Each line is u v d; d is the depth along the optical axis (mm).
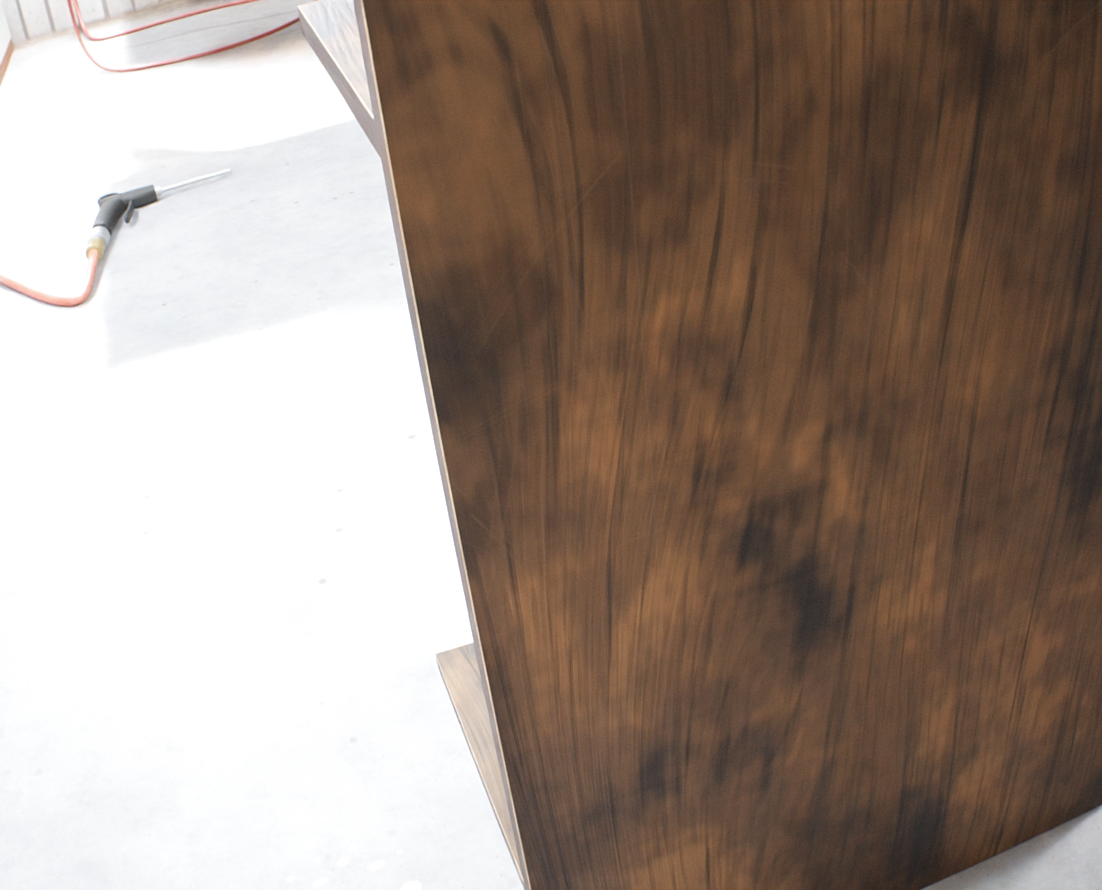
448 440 365
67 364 1220
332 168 1591
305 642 838
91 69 2240
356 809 711
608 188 338
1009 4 347
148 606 886
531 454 378
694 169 343
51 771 754
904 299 395
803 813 537
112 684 819
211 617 869
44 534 975
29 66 2354
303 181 1565
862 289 387
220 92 1965
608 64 317
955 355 416
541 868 494
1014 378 433
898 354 407
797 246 369
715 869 538
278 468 1019
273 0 2508
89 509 998
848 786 538
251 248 1404
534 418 371
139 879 677
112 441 1084
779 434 408
